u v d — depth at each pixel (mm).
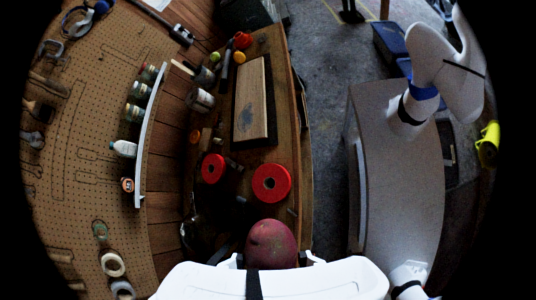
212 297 64
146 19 477
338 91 1279
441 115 626
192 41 798
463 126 407
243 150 561
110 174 356
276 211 443
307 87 1456
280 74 562
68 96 184
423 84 171
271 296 67
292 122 491
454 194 390
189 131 773
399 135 370
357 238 762
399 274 187
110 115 376
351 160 977
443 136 477
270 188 465
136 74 479
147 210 490
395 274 203
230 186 552
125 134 440
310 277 84
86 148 271
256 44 688
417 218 257
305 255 133
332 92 1309
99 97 322
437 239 155
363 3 1233
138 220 417
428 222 218
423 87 176
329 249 968
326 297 56
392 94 409
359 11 1262
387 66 1027
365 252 330
